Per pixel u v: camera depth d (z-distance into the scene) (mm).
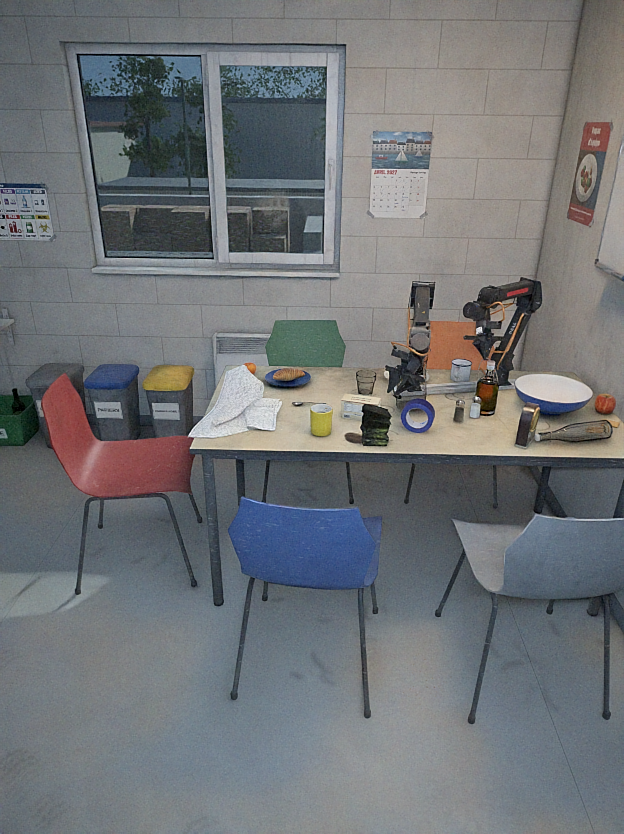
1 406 3718
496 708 1995
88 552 2695
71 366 3502
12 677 2084
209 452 2056
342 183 3161
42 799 1710
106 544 2748
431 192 3169
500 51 2882
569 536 1602
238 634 2272
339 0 2809
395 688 2061
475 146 3067
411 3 2807
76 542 2759
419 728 1925
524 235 3253
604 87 2555
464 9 2812
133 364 3571
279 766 1806
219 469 3357
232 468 3368
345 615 2366
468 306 2285
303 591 2485
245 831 1639
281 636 2265
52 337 3579
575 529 1586
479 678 1902
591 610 2369
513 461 2042
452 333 3174
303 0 2813
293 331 3164
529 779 1778
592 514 2583
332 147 3128
